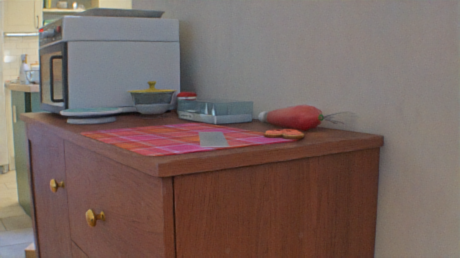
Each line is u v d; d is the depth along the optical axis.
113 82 1.353
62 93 1.293
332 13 1.028
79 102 1.302
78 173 1.023
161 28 1.420
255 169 0.768
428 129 0.856
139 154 0.722
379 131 0.952
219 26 1.393
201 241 0.724
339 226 0.897
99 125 1.133
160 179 0.679
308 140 0.862
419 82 0.863
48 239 1.408
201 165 0.699
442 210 0.841
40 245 1.534
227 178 0.739
